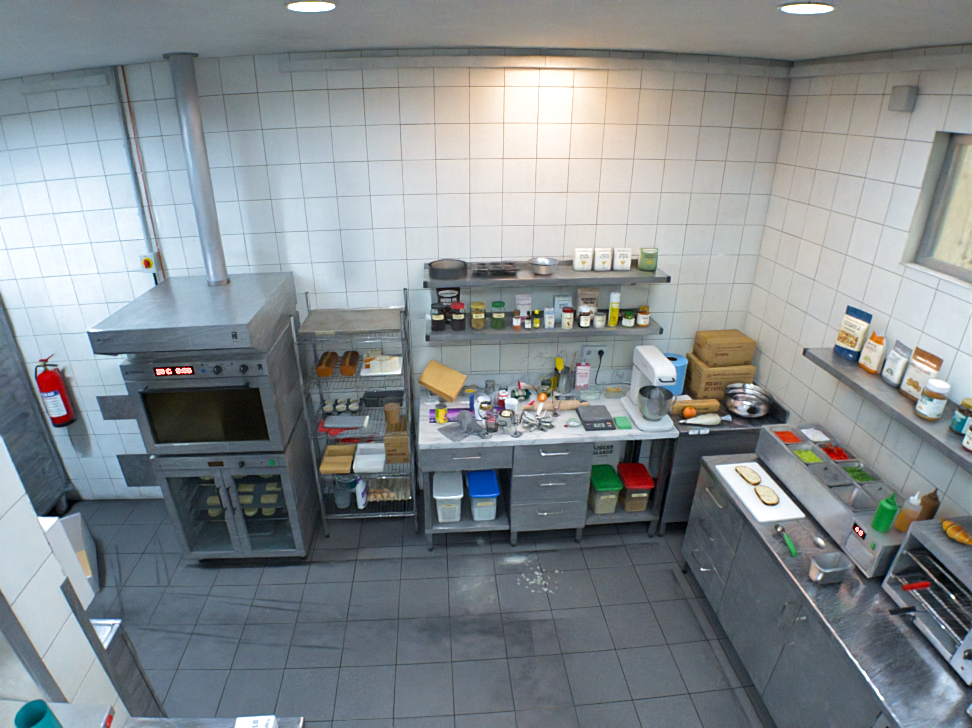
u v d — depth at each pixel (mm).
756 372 3609
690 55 2956
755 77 3027
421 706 2583
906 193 2294
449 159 3125
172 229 3165
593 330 3346
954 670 1747
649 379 3176
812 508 2503
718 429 3266
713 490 2896
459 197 3224
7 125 2804
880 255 2478
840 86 2641
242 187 3097
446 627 3013
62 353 3446
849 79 2572
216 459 2995
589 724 2494
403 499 3738
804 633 2121
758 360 3579
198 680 2669
